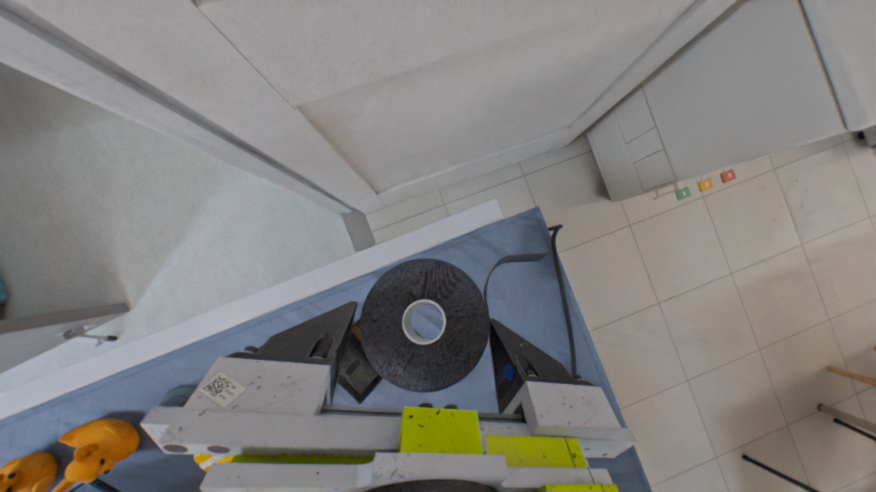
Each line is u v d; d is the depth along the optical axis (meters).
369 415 0.121
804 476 1.373
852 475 1.388
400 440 0.096
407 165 0.877
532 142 1.069
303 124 0.473
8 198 1.182
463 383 0.368
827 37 0.541
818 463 1.378
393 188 1.037
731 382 1.357
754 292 1.370
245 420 0.095
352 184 0.831
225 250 1.230
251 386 0.105
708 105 0.780
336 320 0.155
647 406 1.331
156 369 0.347
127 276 1.205
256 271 1.236
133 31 0.255
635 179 1.124
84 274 1.195
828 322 1.390
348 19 0.317
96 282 1.198
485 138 0.886
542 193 1.315
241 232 1.235
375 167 0.803
